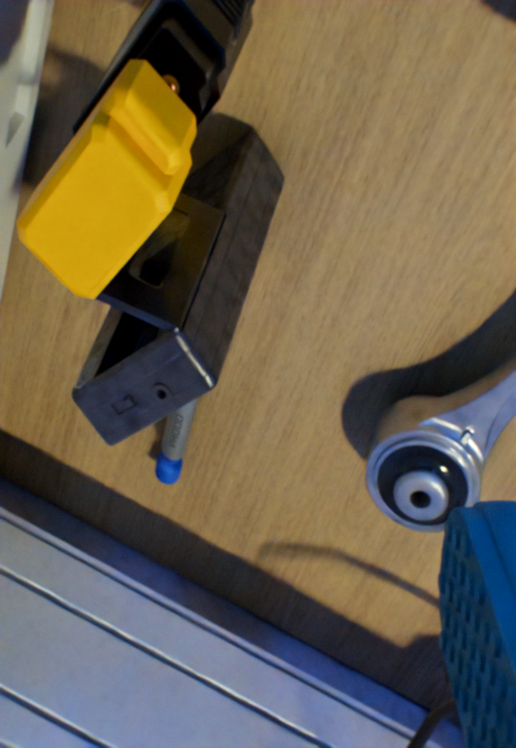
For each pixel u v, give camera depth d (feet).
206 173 1.417
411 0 1.254
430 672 1.890
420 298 1.474
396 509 1.554
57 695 1.562
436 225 1.406
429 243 1.423
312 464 1.702
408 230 1.422
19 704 1.556
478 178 1.352
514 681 0.438
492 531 0.502
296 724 1.659
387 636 1.872
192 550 1.899
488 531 0.503
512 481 1.602
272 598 1.906
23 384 1.795
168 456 1.725
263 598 1.914
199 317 1.178
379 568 1.786
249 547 1.851
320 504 1.745
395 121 1.343
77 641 1.622
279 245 1.494
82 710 1.561
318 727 1.668
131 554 1.949
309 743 1.647
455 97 1.303
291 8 1.302
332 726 1.677
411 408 1.512
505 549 0.491
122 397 1.216
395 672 1.918
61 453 1.861
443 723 1.953
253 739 1.621
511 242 1.387
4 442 1.889
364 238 1.448
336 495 1.723
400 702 1.950
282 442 1.695
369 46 1.300
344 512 1.739
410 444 1.489
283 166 1.424
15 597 1.632
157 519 1.882
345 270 1.485
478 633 0.489
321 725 1.672
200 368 1.161
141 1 1.355
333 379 1.596
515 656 0.445
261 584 1.895
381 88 1.324
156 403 1.206
